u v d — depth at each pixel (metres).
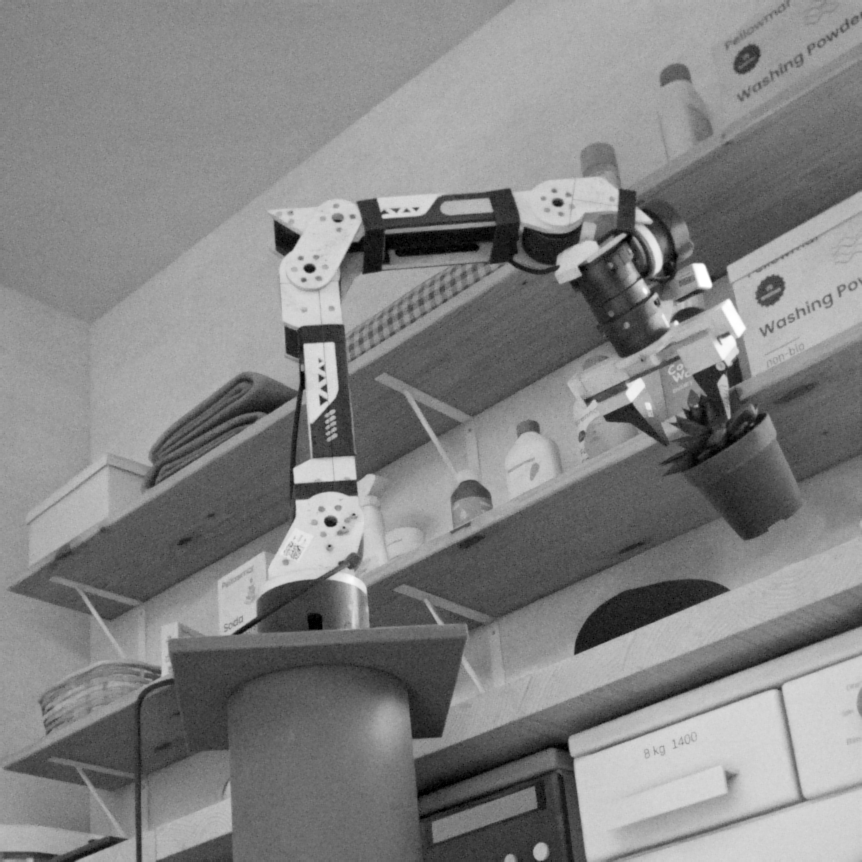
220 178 2.918
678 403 1.917
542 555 2.070
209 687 1.199
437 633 1.152
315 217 1.403
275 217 1.408
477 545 2.024
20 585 2.788
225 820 1.596
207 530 2.659
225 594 2.503
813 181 1.936
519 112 2.497
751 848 1.204
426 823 1.464
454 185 2.567
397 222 1.406
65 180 2.882
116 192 2.927
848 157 1.898
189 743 1.313
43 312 3.217
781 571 1.195
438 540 2.031
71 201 2.938
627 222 1.416
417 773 1.463
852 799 1.154
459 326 2.163
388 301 2.614
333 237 1.394
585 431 2.029
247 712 1.184
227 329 2.936
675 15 2.300
